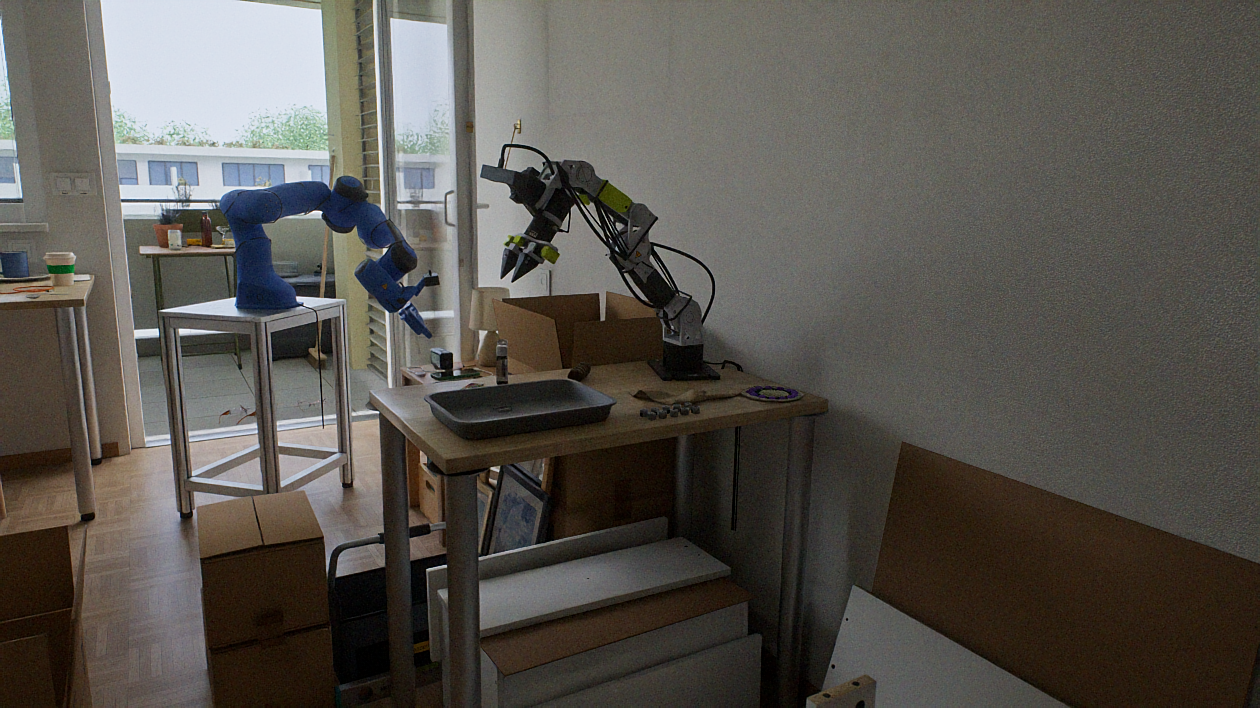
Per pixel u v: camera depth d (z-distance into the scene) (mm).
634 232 1698
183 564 2448
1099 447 1213
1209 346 1076
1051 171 1241
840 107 1598
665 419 1468
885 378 1557
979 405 1384
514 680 1467
